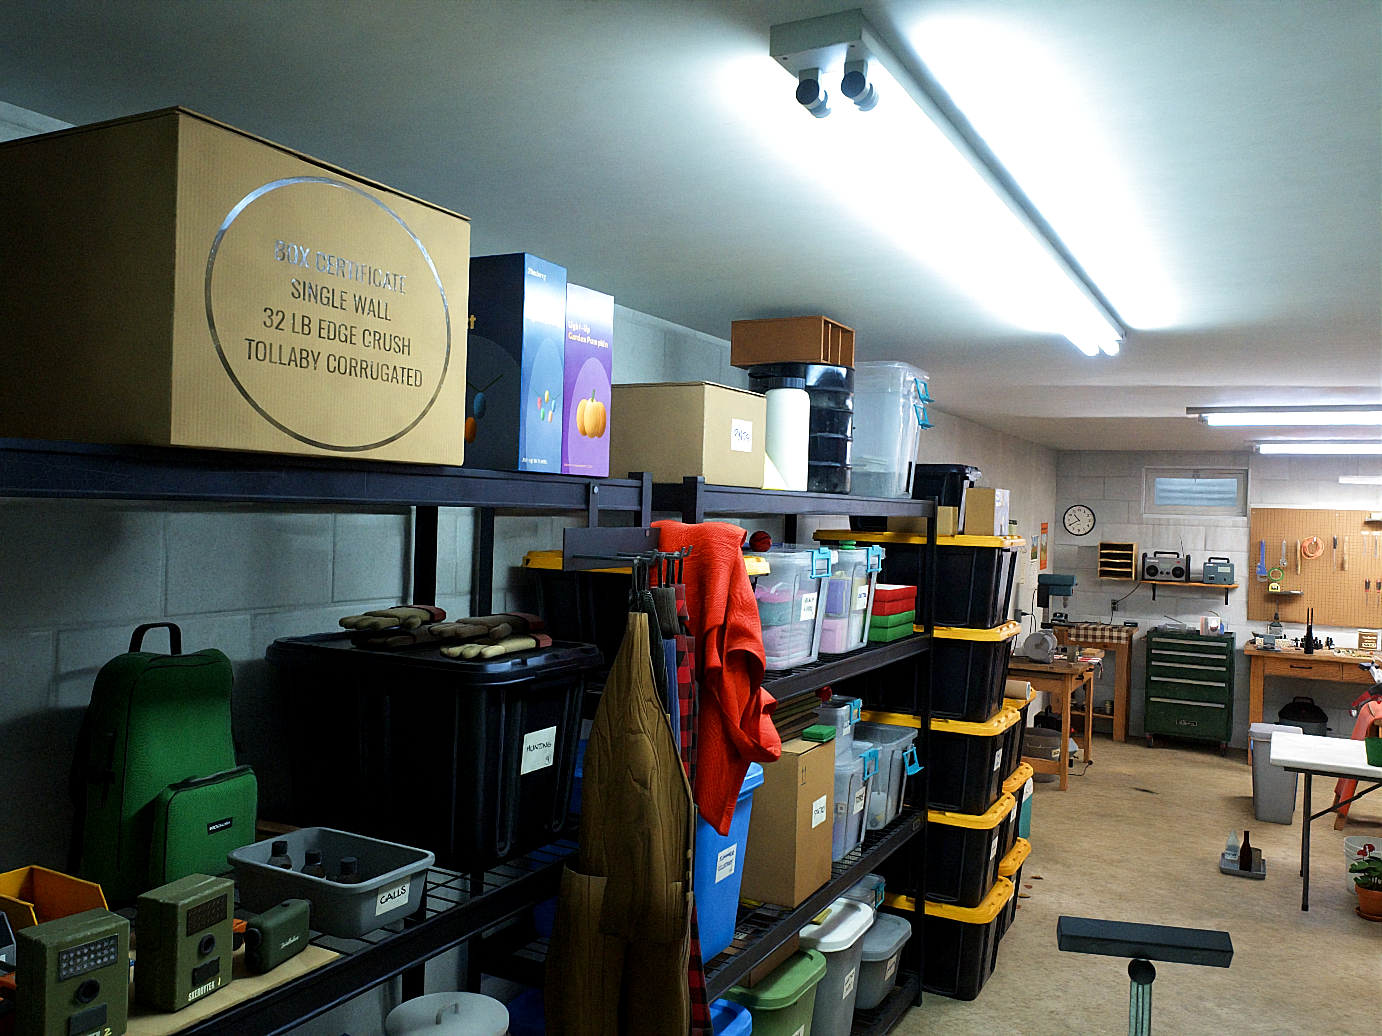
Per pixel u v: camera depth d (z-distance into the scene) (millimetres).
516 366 1878
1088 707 8437
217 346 1321
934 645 4276
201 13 1409
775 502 2878
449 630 2061
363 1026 2517
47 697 1847
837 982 3469
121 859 1744
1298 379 4618
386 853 1833
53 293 1368
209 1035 1388
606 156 1938
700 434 2557
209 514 2115
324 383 1474
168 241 1270
